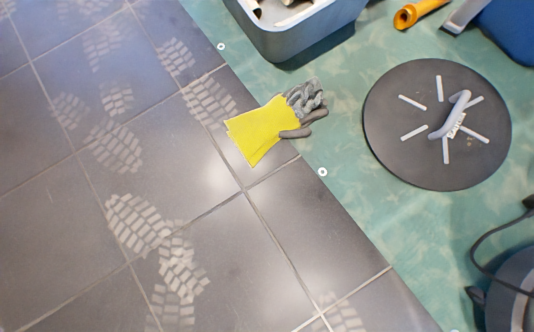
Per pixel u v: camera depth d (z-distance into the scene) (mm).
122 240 455
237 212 452
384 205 439
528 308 317
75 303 439
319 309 416
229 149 476
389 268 421
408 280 411
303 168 461
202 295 429
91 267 449
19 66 539
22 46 549
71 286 445
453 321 399
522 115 455
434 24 499
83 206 471
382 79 465
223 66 510
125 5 553
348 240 432
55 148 497
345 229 436
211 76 507
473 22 495
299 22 378
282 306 418
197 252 443
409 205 436
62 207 473
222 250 441
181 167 475
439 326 399
